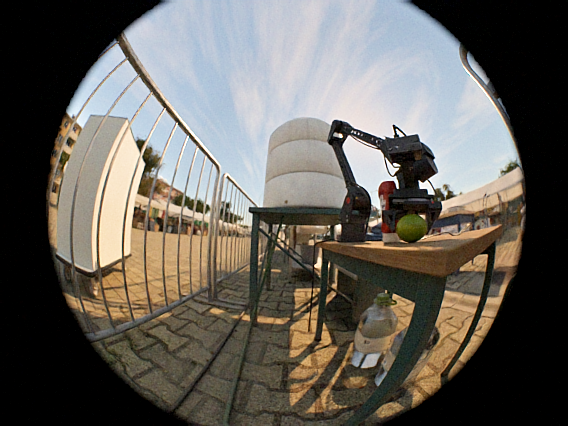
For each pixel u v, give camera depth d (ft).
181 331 1.390
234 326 1.969
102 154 1.100
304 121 3.104
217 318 2.187
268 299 3.557
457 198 17.907
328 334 1.876
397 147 0.618
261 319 2.441
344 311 2.710
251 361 1.171
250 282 2.346
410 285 0.407
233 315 2.441
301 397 0.547
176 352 0.870
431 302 0.254
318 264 6.002
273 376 0.913
